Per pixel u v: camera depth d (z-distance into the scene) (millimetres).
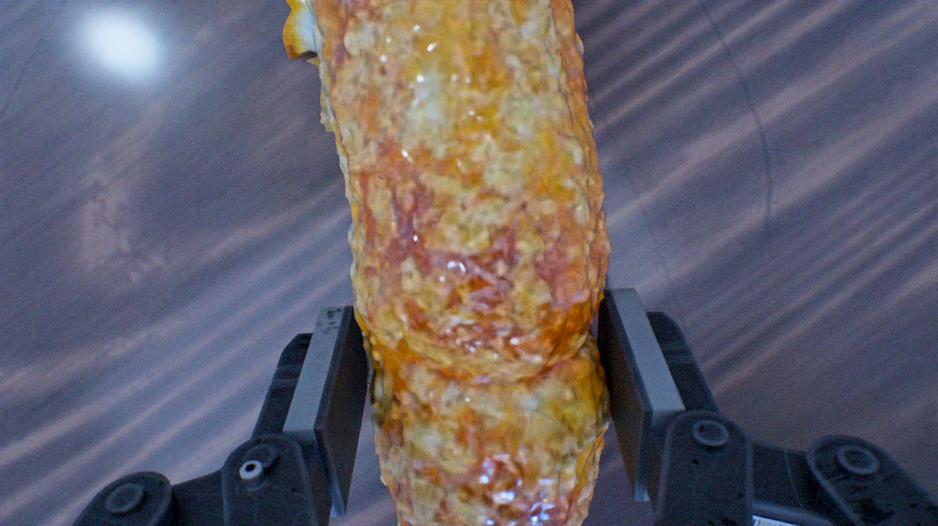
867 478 87
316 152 152
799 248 147
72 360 160
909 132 144
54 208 157
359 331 139
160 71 153
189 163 154
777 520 92
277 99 152
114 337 159
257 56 152
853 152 145
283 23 151
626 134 148
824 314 148
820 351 148
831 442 93
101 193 156
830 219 146
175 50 153
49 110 156
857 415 149
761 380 150
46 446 162
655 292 150
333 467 110
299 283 155
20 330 160
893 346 147
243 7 151
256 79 152
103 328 159
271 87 152
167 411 159
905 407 148
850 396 149
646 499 114
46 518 163
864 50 143
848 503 85
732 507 85
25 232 158
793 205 147
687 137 147
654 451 104
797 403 150
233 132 153
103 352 159
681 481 90
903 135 144
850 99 144
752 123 146
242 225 155
